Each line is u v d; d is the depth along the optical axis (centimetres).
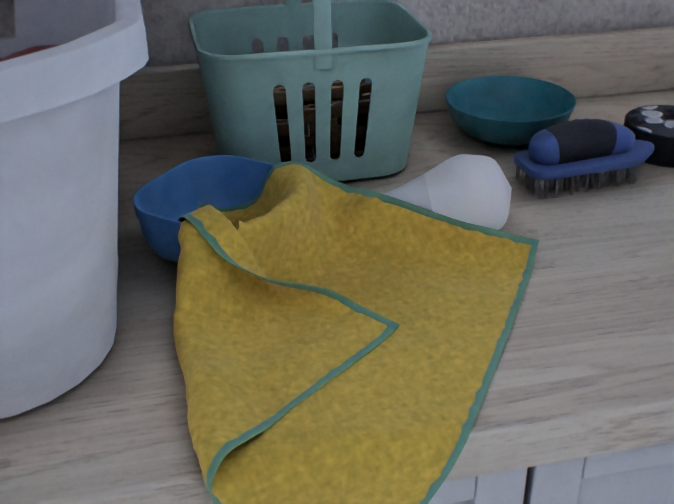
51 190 38.1
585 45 80.9
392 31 72.3
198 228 51.7
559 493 49.5
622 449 46.4
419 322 51.3
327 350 48.9
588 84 83.0
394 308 52.7
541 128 70.3
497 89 78.9
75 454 42.3
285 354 48.6
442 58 78.4
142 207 57.3
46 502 39.7
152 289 55.0
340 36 73.1
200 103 75.5
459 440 43.1
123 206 64.9
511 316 51.9
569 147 64.0
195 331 49.1
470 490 47.7
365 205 58.2
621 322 51.5
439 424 43.6
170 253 55.3
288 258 55.5
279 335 50.2
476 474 44.9
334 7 72.1
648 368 47.7
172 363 48.4
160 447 42.6
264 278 50.9
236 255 51.8
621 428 45.6
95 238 42.4
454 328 50.8
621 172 67.1
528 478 49.2
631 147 66.6
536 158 64.6
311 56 60.8
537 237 60.3
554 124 70.7
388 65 62.7
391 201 57.8
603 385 46.5
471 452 44.0
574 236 60.4
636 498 52.5
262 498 41.5
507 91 78.9
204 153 73.2
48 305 41.5
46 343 42.7
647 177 68.4
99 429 43.8
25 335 41.6
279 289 52.2
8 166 36.0
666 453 49.9
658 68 83.9
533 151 64.5
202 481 41.0
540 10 81.1
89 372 46.9
